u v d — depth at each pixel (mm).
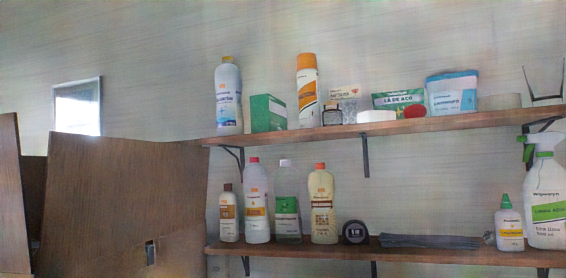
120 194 743
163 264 894
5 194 573
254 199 944
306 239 958
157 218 875
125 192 757
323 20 1057
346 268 994
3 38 1577
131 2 1325
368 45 1006
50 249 588
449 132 920
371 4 1009
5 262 584
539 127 851
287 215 911
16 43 1544
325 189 893
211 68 1186
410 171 948
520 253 707
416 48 960
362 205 988
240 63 1148
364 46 1010
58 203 598
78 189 637
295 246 878
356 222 857
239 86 1011
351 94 914
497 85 887
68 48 1429
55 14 1467
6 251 582
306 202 1045
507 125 855
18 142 560
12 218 571
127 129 1299
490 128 888
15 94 1528
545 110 672
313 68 914
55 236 596
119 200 741
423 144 941
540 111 675
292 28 1091
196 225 1068
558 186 719
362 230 850
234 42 1160
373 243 866
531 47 866
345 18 1033
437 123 739
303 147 1058
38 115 1470
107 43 1356
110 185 713
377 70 993
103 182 695
